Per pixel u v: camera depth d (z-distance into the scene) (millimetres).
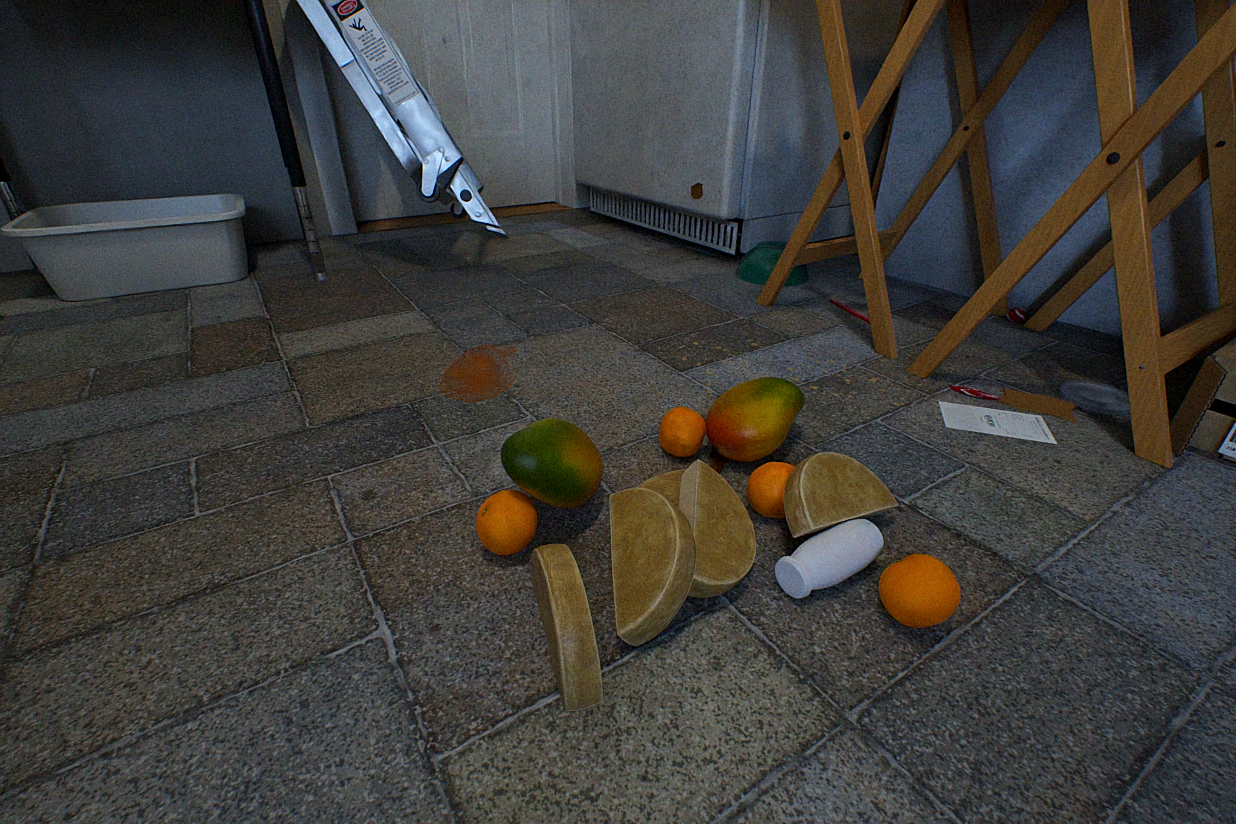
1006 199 1121
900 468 679
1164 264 954
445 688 430
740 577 494
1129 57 619
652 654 456
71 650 458
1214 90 788
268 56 1113
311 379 880
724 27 1210
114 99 1364
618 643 465
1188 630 478
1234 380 674
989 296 777
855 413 792
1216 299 914
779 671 443
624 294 1240
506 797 365
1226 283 827
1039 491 641
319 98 1562
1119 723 408
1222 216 813
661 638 470
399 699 422
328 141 1613
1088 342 1014
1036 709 417
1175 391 852
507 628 478
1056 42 995
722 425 651
